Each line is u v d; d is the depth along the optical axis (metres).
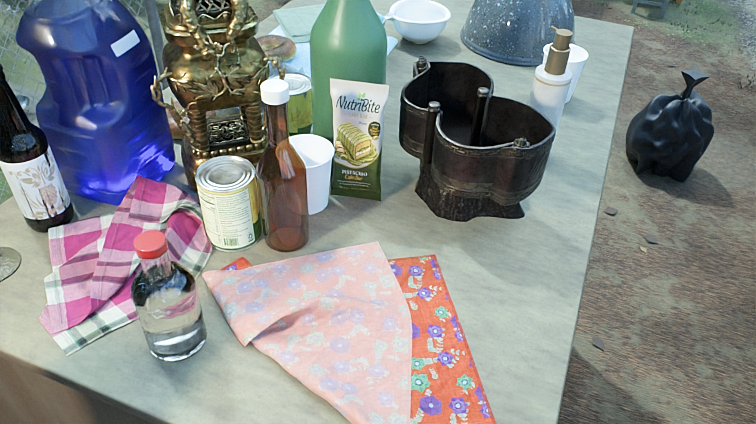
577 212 0.885
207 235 0.796
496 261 0.799
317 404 0.626
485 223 0.857
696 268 2.299
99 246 0.758
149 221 0.809
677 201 2.611
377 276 0.766
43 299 0.716
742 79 3.525
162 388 0.632
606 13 4.203
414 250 0.808
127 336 0.681
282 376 0.650
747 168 2.827
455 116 0.930
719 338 2.044
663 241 2.408
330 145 0.827
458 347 0.688
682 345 2.014
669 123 2.546
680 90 3.387
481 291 0.757
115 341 0.675
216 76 0.770
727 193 2.671
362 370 0.658
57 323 0.687
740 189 2.698
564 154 0.999
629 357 1.967
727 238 2.440
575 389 1.865
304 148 0.854
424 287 0.756
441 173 0.780
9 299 0.714
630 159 2.841
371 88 0.769
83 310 0.702
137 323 0.695
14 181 0.743
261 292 0.723
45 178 0.756
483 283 0.768
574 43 1.301
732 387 1.897
